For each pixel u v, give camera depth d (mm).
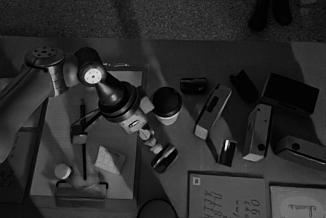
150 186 551
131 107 383
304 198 526
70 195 547
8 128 252
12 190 561
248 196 533
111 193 544
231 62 638
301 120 581
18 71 661
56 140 589
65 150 580
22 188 561
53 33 1618
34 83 285
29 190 557
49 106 618
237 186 540
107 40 678
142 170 563
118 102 378
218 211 526
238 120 589
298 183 537
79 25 1628
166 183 551
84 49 342
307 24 1546
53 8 1684
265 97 574
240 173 550
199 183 546
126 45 670
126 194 542
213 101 537
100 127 594
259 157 507
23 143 595
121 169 559
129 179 552
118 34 1591
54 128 599
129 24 1612
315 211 517
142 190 549
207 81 612
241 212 523
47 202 547
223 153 455
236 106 600
